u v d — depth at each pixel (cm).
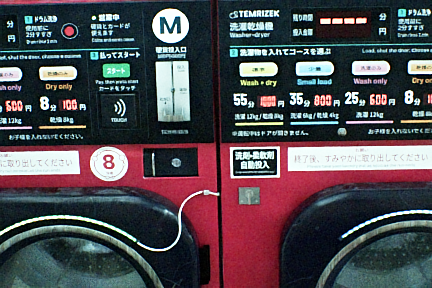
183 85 283.7
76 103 286.5
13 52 281.8
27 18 278.5
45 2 278.7
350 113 285.9
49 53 281.8
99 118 287.8
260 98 284.9
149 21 278.2
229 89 284.3
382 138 288.2
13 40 280.7
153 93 285.1
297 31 278.4
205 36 279.4
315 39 279.0
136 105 286.4
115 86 284.6
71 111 287.3
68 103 286.5
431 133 287.4
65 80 284.3
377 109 285.4
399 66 281.1
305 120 286.9
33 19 278.6
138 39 280.0
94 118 287.9
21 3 278.9
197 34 279.2
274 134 288.4
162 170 294.9
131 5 276.8
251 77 283.0
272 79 283.1
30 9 277.7
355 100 284.6
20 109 287.3
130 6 276.9
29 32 279.9
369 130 287.5
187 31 279.0
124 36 279.8
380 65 280.5
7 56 282.3
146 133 289.1
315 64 280.8
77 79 284.1
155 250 293.4
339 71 281.9
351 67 281.5
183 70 282.3
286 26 278.0
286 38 279.1
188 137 289.2
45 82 284.6
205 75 283.1
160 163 294.2
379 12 276.1
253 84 283.7
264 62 281.5
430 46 279.0
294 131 288.0
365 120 286.5
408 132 287.5
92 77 283.9
